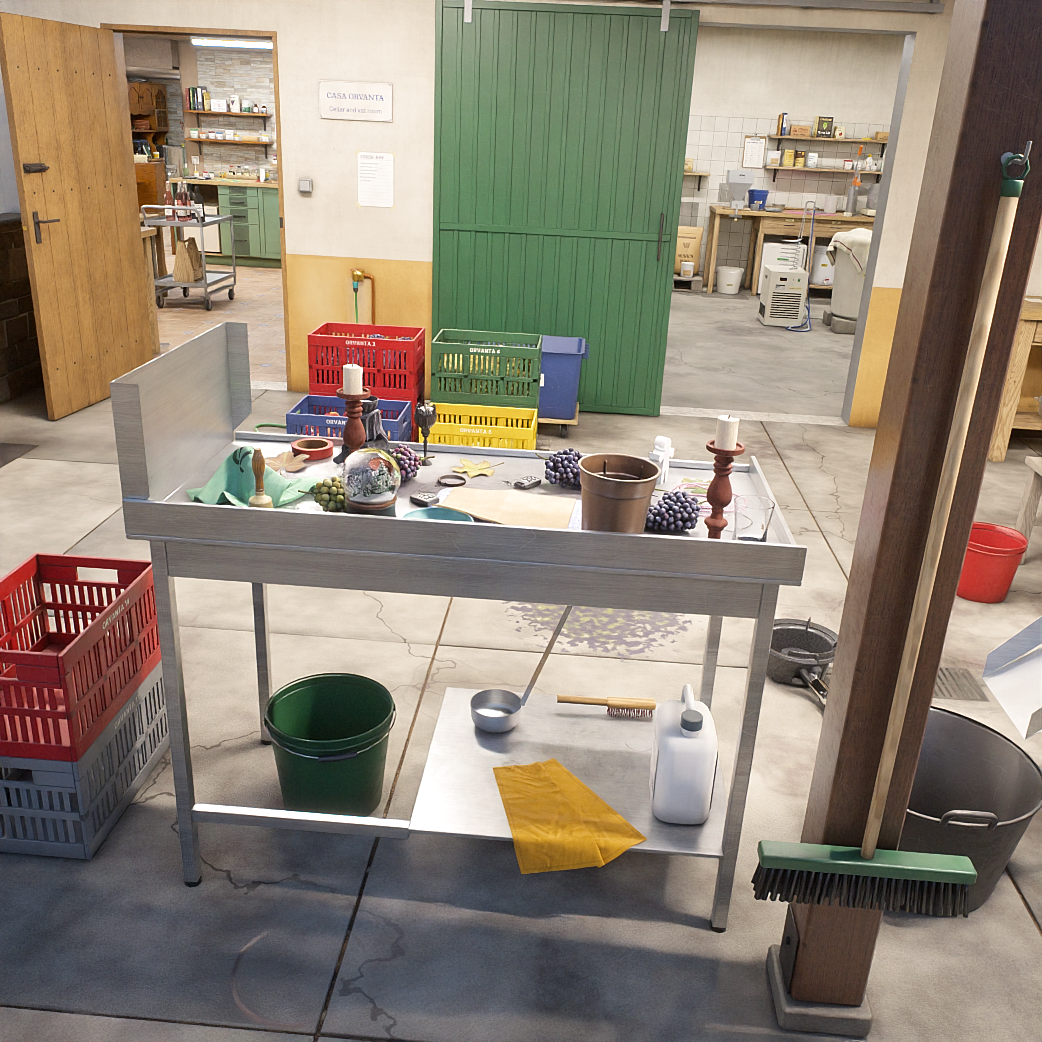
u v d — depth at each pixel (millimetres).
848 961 1921
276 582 1971
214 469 2287
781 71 10580
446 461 2417
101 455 4990
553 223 5746
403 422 4669
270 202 10812
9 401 5796
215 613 3493
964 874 1756
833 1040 1962
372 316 6064
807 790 2706
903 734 1728
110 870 2303
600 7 5310
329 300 6066
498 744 2476
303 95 5648
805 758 2845
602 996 2035
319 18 5496
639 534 1857
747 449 5590
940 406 1514
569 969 2096
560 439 5602
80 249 5514
